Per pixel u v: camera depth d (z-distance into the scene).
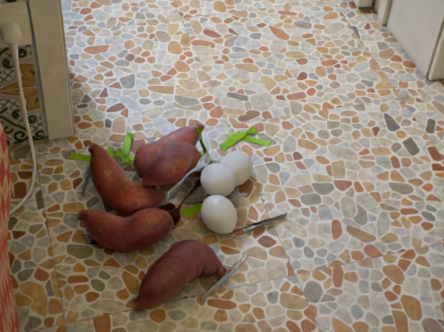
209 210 1.404
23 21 1.340
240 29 1.907
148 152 1.470
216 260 1.341
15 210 1.444
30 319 1.282
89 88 1.715
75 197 1.481
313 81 1.776
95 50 1.815
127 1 1.968
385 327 1.308
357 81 1.784
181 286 1.293
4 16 1.323
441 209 1.510
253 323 1.299
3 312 0.732
